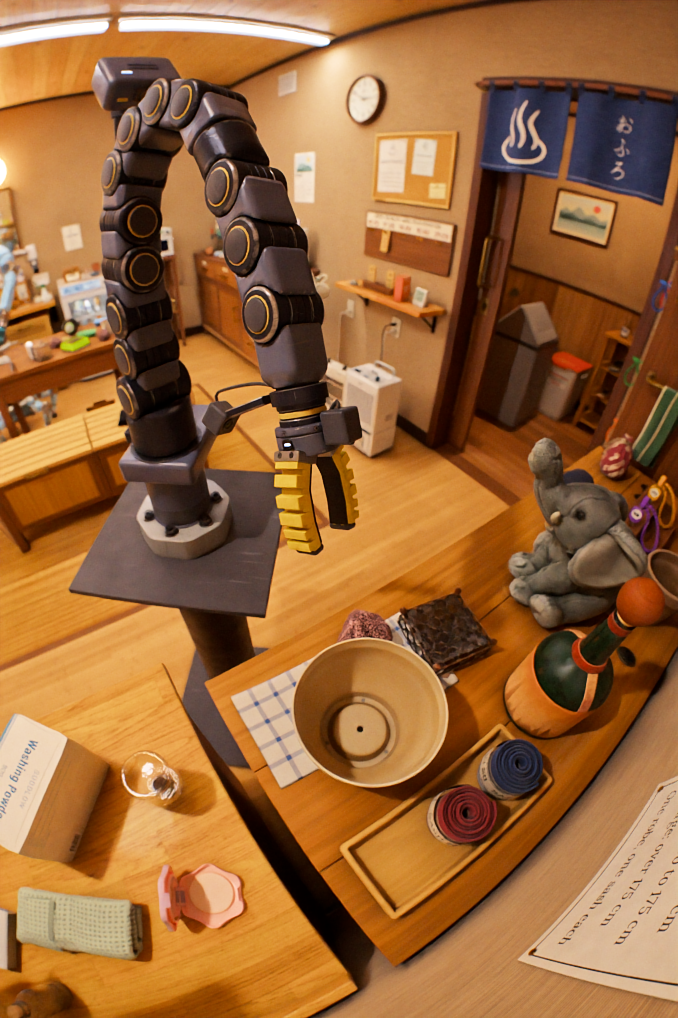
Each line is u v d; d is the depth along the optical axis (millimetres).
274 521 736
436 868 333
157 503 624
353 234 2289
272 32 1385
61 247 2745
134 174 337
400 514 2055
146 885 339
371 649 453
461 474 2317
